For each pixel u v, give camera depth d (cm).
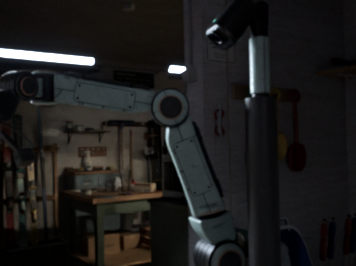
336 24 247.2
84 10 370.2
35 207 519.6
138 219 619.1
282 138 210.4
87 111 579.7
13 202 500.4
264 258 67.7
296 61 227.4
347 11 248.8
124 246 402.5
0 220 510.9
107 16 388.7
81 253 394.6
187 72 193.3
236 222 201.2
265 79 69.1
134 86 74.3
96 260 344.1
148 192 374.8
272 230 67.8
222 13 67.7
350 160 247.9
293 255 216.5
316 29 237.2
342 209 245.9
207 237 75.3
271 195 67.9
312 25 235.4
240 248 76.5
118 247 394.4
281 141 211.1
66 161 561.8
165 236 227.1
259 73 69.1
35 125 540.7
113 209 352.9
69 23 408.9
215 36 68.4
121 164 606.1
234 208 200.7
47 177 547.5
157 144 602.7
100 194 368.1
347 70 216.7
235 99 201.5
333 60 229.7
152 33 451.9
